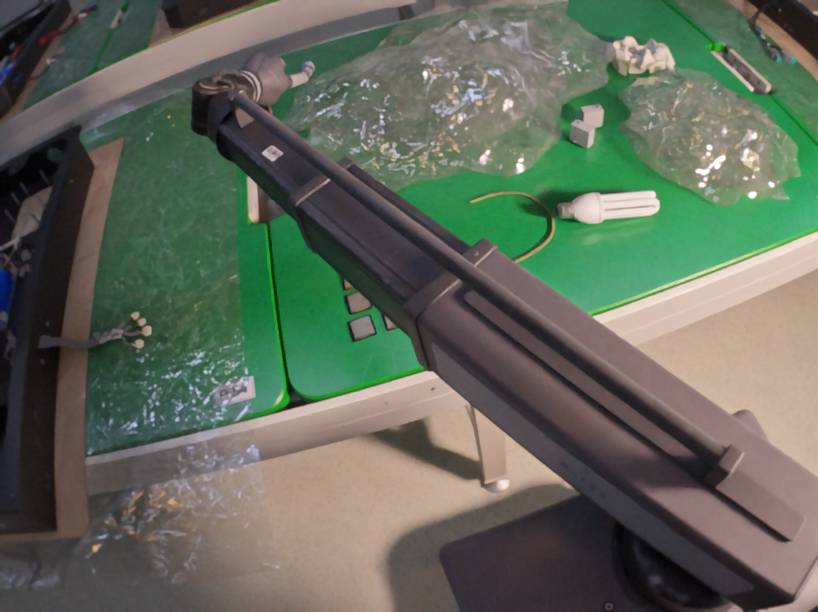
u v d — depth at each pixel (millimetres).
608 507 389
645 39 1280
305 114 1147
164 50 1504
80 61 1523
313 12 1626
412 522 1367
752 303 1729
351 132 1096
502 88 1161
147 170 1082
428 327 425
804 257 924
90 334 819
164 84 2802
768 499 318
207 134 694
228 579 1243
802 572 283
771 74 1193
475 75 1196
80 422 709
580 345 375
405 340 802
